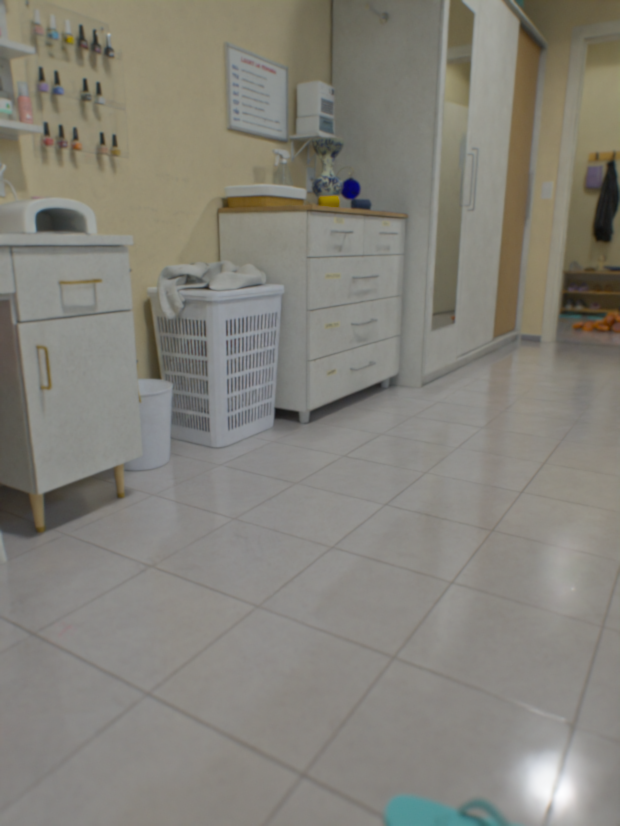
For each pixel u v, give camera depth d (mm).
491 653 1170
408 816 825
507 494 1911
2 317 1468
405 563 1498
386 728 989
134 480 2013
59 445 1590
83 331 1602
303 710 1026
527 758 932
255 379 2419
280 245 2480
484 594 1367
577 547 1579
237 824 825
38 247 1461
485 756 936
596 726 995
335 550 1560
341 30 3101
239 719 1006
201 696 1057
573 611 1305
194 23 2364
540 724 998
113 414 1725
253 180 2794
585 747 953
